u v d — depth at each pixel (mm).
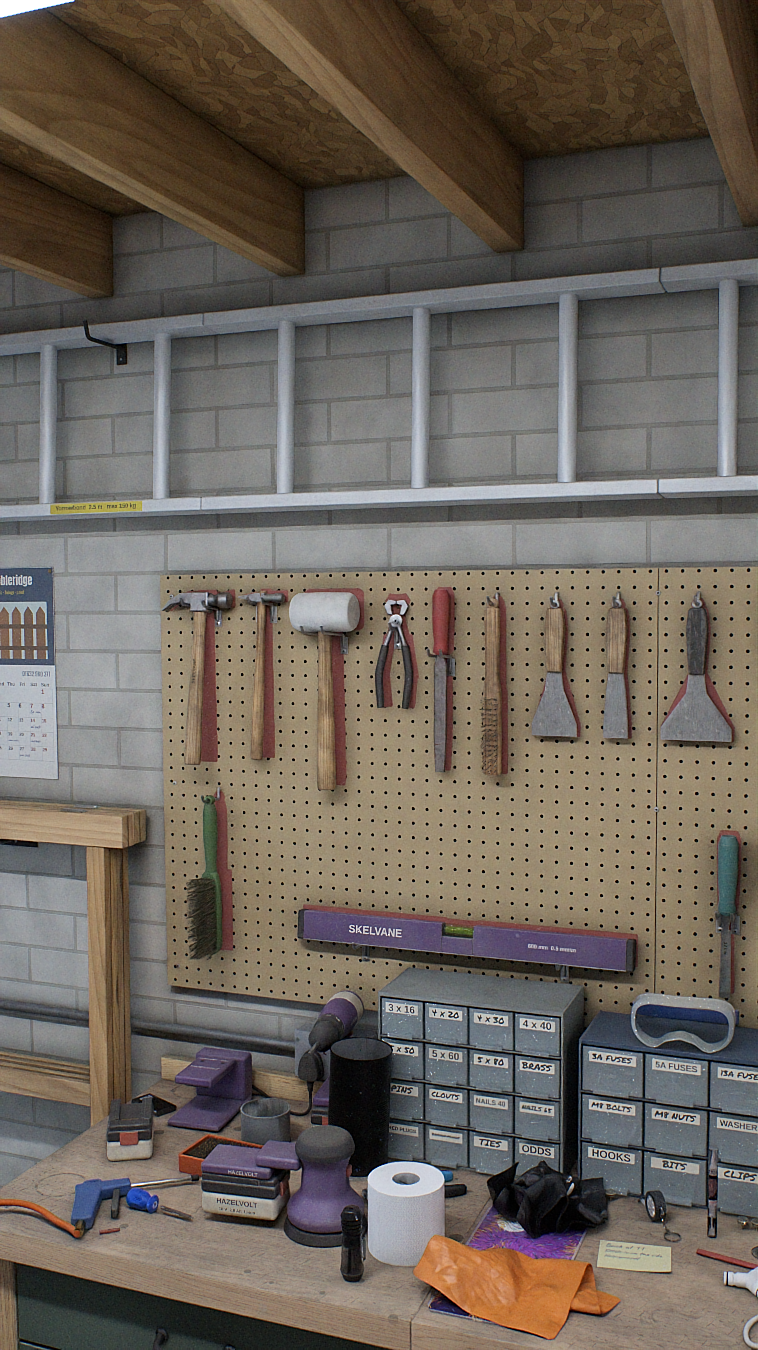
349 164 2106
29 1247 1828
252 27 1259
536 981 2123
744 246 1966
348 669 2233
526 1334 1576
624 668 2039
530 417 2110
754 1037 1955
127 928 2427
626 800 2064
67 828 2366
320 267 2232
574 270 2067
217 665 2329
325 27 1333
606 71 1731
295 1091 2327
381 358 2201
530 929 2138
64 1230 1847
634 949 2053
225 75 1737
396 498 2103
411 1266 1743
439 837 2189
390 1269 1735
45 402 2381
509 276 2108
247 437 2306
